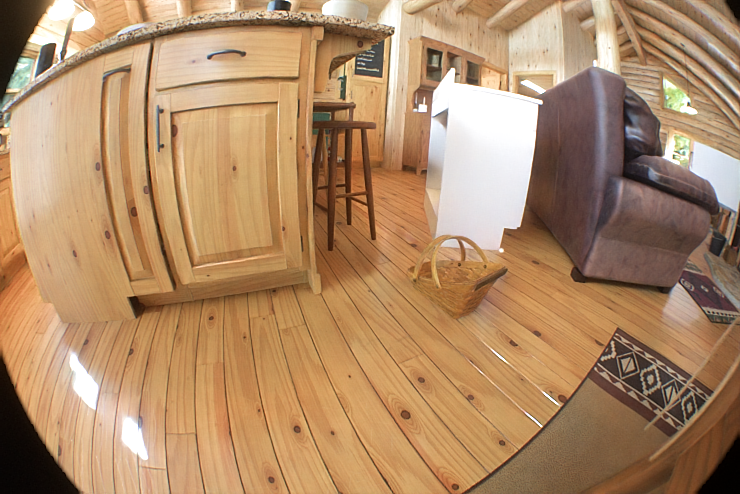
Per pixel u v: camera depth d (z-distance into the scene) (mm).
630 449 236
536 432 389
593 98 748
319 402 486
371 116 3498
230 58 489
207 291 761
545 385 516
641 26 2202
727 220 1667
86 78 251
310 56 598
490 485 286
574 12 2815
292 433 396
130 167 449
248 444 343
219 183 602
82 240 394
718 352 307
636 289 902
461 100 1062
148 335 526
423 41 2882
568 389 486
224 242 661
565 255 1284
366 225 1559
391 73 3338
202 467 250
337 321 763
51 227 292
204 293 757
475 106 1066
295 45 558
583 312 793
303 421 430
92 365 309
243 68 518
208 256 652
